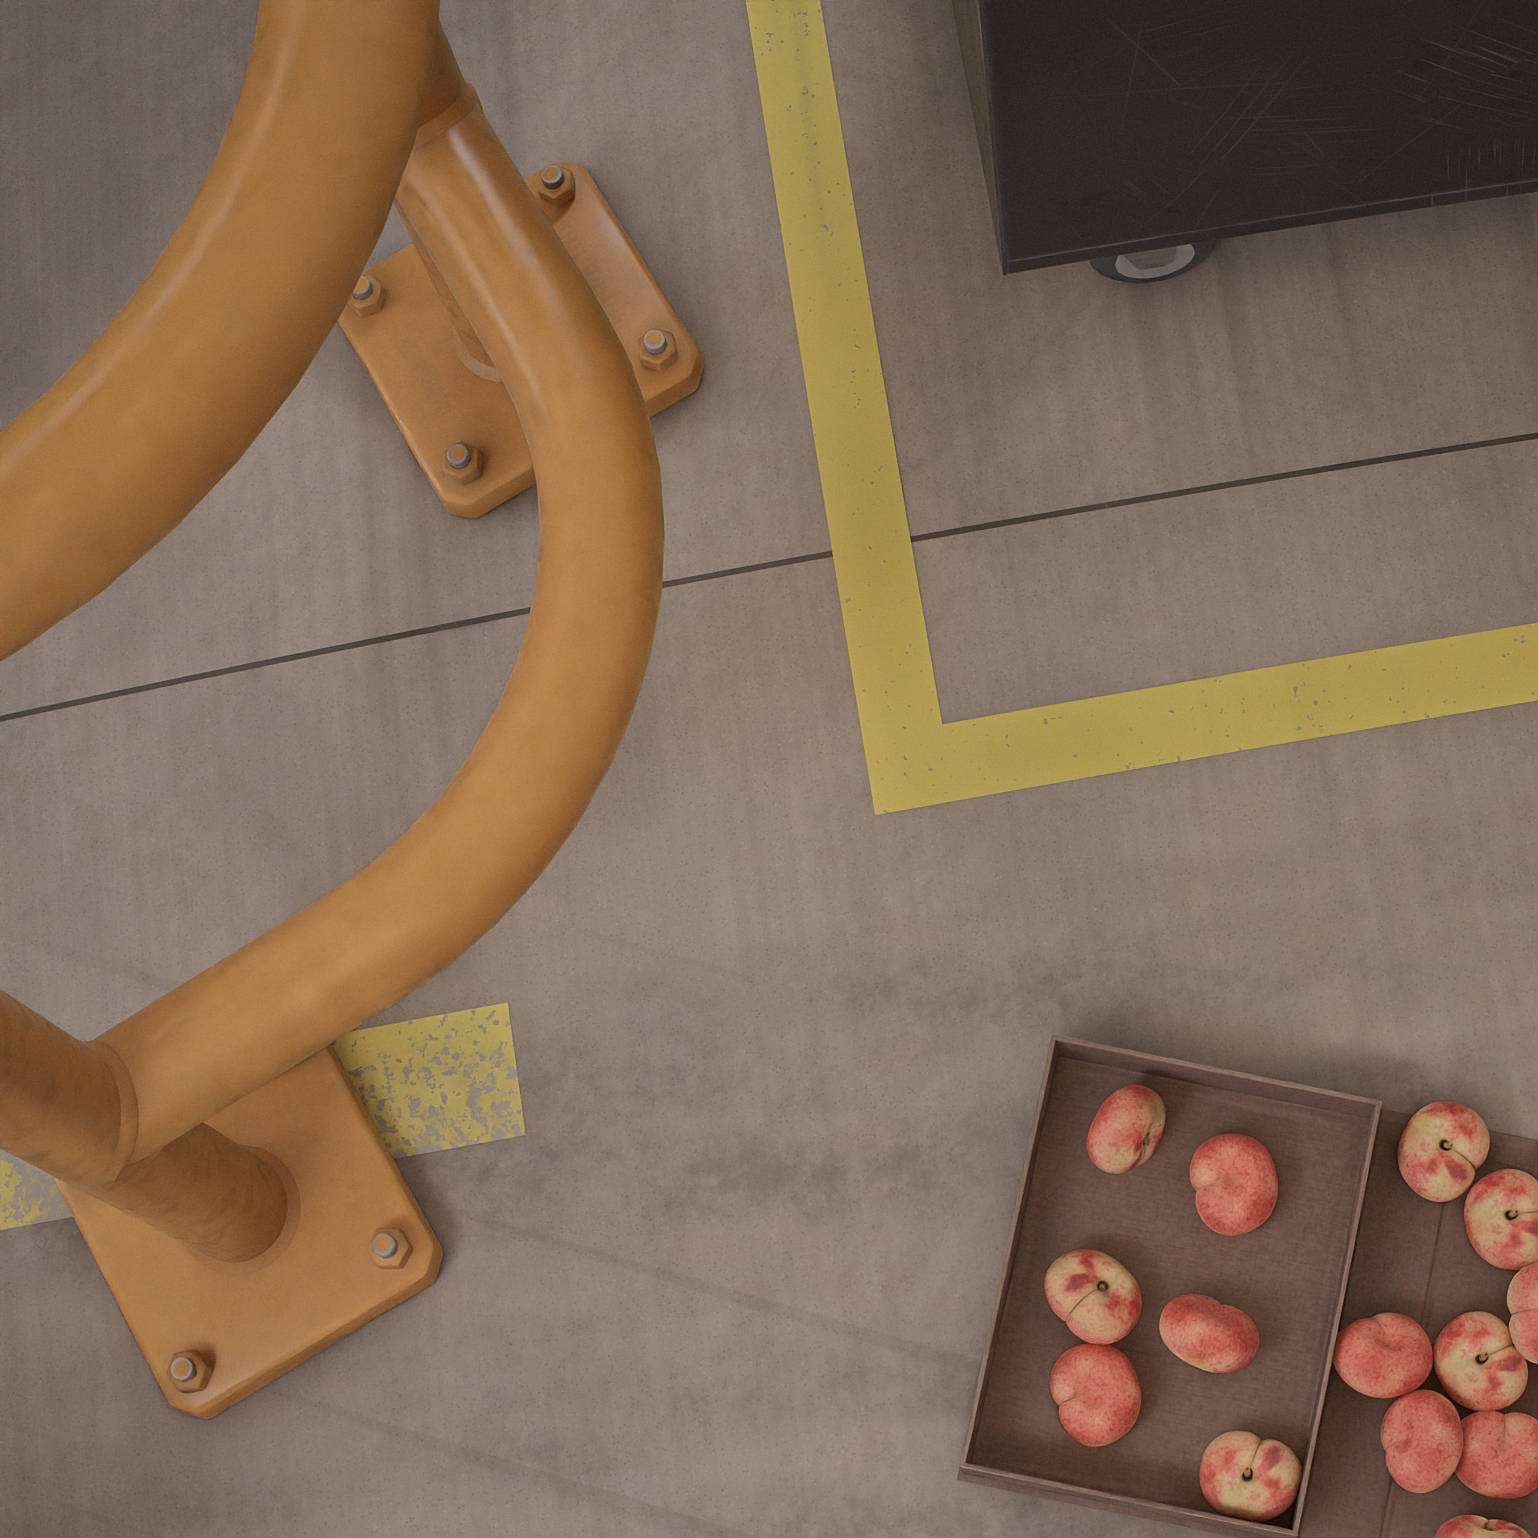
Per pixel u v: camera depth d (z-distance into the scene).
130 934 2.215
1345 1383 2.132
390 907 1.799
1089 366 2.300
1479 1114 2.174
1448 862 2.213
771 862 2.219
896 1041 2.190
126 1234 2.135
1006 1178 2.168
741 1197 2.168
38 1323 2.153
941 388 2.298
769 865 2.219
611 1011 2.197
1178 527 2.271
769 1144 2.175
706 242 2.327
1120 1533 2.114
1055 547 2.269
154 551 2.280
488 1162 2.175
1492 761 2.229
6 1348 2.150
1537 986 2.193
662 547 1.883
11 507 1.168
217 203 1.196
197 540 2.281
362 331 2.281
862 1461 2.127
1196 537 2.269
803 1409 2.135
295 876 2.222
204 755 2.244
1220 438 2.286
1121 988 2.196
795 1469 2.126
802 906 2.212
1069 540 2.270
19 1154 1.715
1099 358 2.301
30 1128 1.668
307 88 1.204
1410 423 2.287
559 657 1.829
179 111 2.363
